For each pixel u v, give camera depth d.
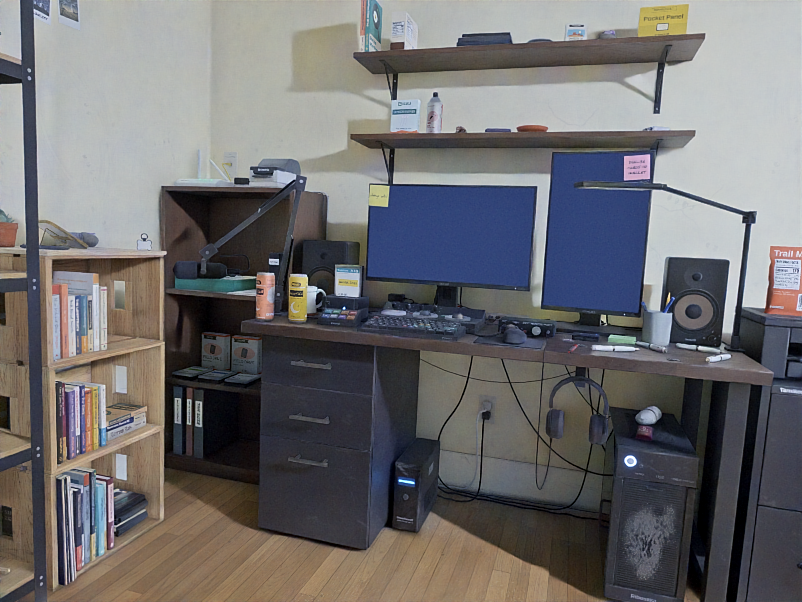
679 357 1.566
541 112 2.207
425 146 2.303
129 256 1.791
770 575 1.601
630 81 2.106
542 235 2.248
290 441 1.911
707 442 2.100
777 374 1.623
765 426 1.570
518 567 1.846
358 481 1.851
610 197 1.898
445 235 2.088
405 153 2.379
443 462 2.436
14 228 1.632
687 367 1.477
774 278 1.704
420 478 2.002
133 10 2.161
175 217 2.418
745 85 2.000
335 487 1.877
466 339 1.701
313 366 1.812
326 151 2.482
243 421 2.688
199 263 1.929
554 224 1.976
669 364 1.489
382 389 1.892
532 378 2.310
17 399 1.590
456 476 2.424
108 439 1.826
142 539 1.909
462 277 2.084
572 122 2.177
